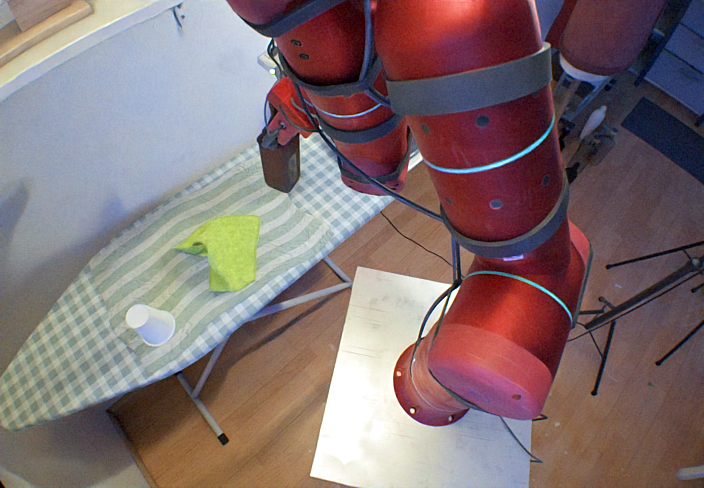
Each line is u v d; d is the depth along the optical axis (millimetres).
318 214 919
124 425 1452
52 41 437
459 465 623
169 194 989
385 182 517
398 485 608
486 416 664
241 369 1585
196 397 1499
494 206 273
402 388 661
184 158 948
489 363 308
